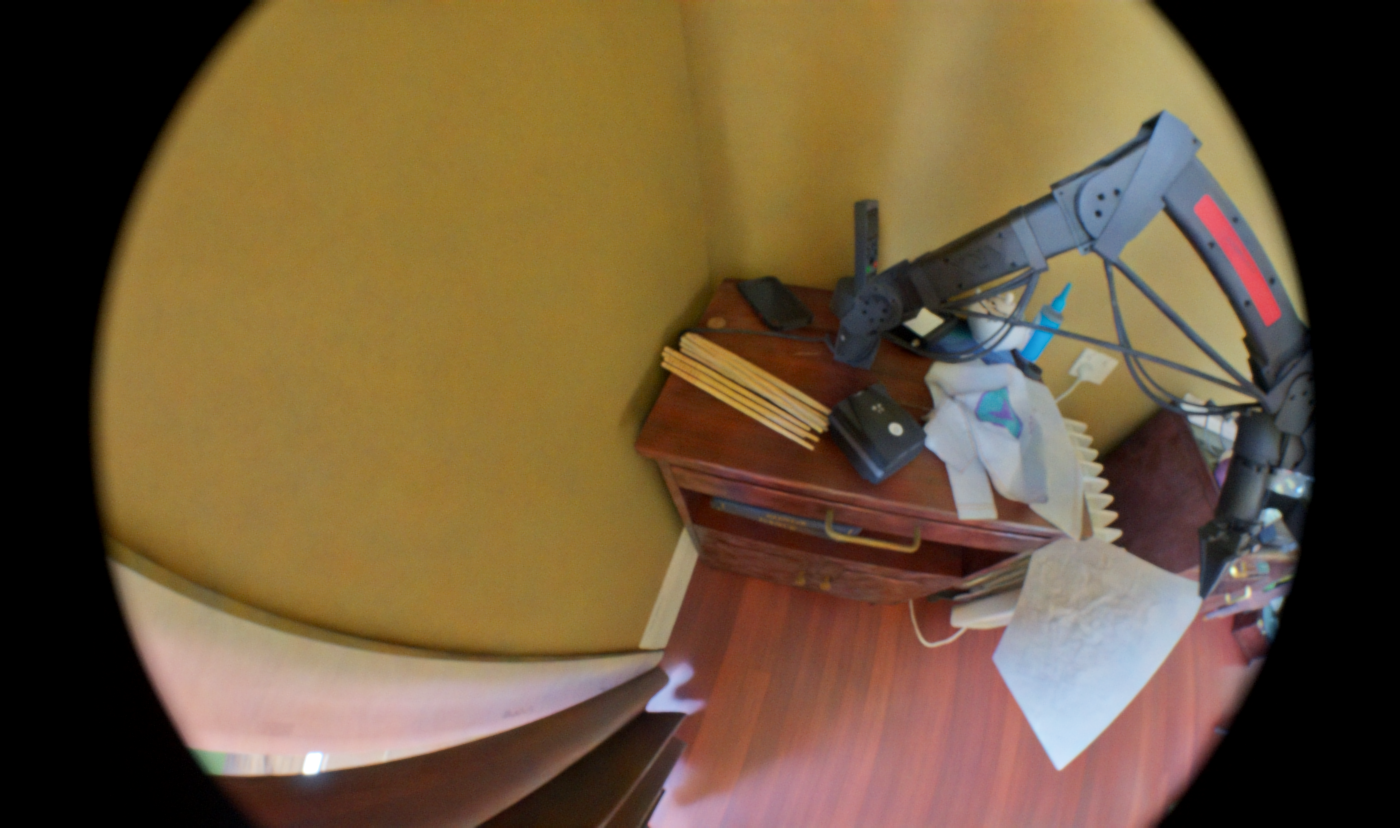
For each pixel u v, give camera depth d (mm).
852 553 537
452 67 98
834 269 549
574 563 367
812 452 353
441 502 185
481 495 222
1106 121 141
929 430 337
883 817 427
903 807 433
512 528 259
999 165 291
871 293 340
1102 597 207
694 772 601
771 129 390
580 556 379
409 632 152
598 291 321
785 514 539
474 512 216
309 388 94
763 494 398
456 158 134
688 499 548
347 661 93
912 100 281
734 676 779
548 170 208
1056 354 458
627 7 188
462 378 191
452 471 193
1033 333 368
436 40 79
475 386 203
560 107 189
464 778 104
